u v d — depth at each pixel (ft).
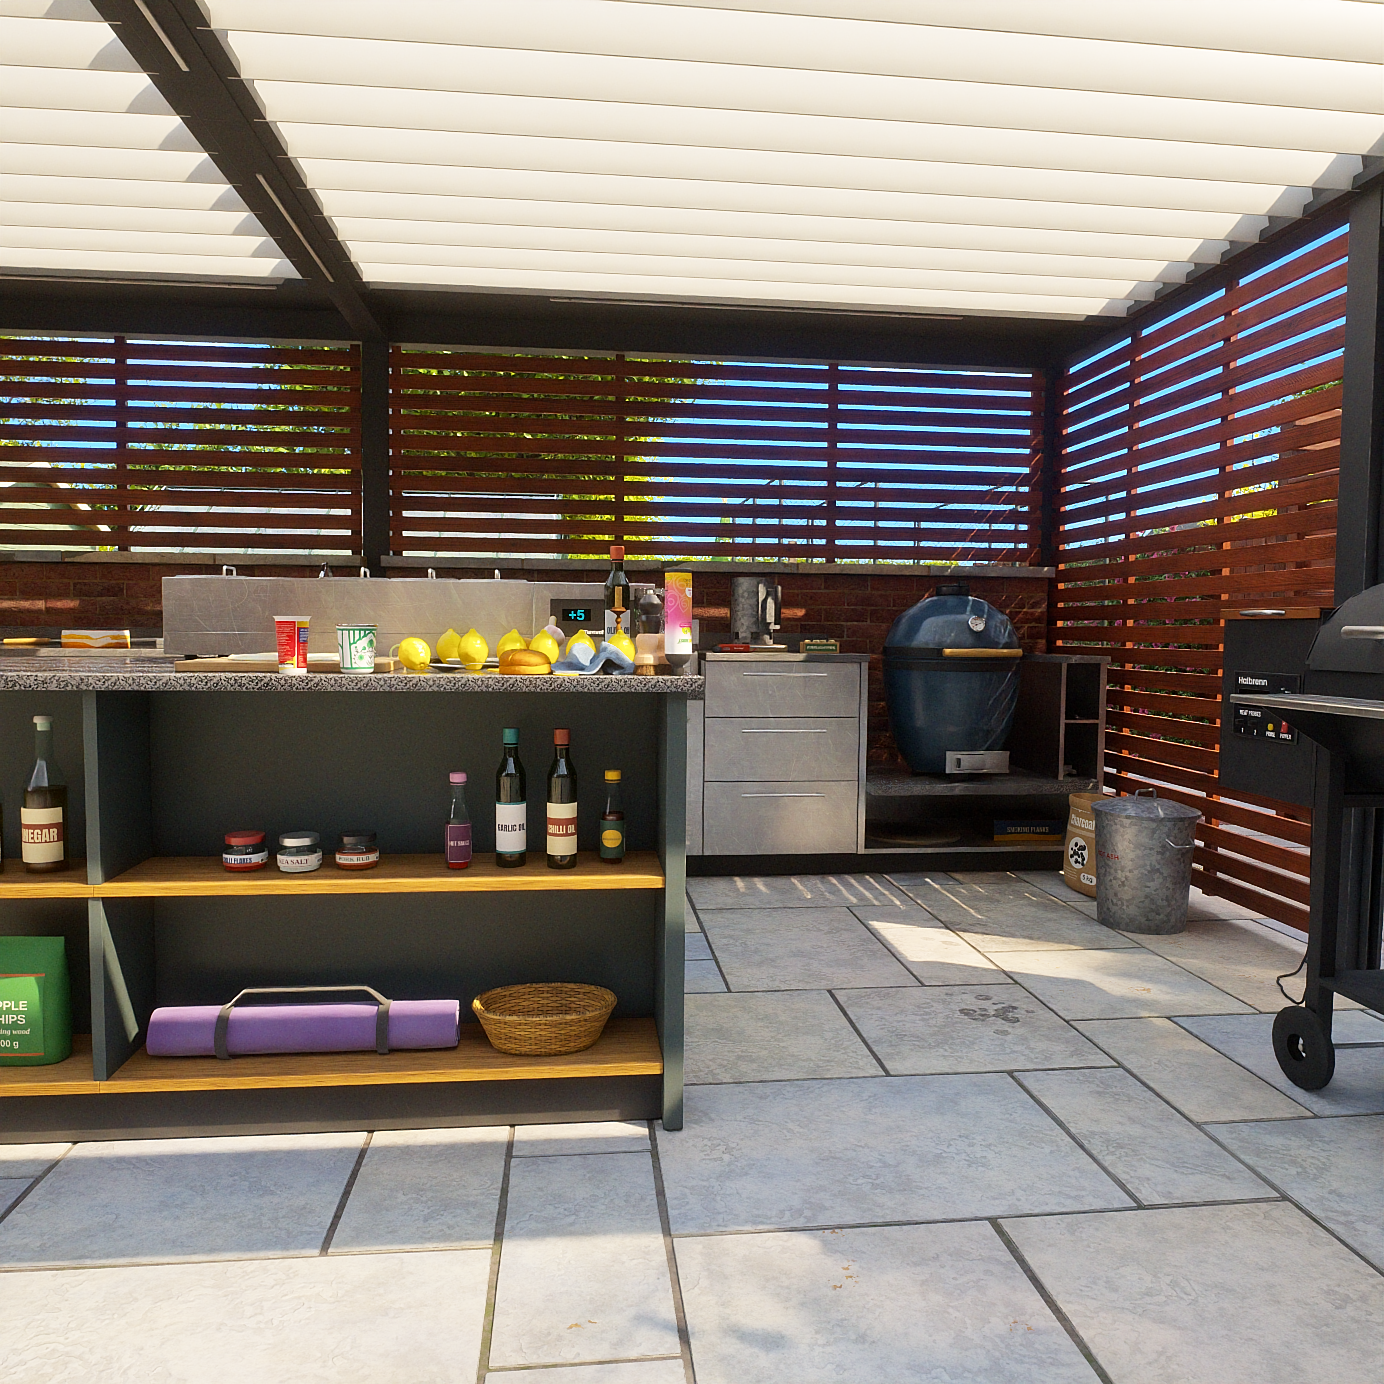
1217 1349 4.702
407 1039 6.746
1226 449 11.981
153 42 7.345
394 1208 5.807
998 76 7.820
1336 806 7.300
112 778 6.432
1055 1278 5.223
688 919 11.703
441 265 11.932
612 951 7.456
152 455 14.828
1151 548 13.545
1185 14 7.273
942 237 11.194
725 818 13.506
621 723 7.364
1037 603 16.133
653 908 7.470
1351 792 7.416
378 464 15.217
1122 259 12.137
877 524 21.304
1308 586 10.631
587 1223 5.684
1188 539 12.725
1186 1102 7.211
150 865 6.802
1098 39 7.230
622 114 8.822
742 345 15.704
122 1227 5.580
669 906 6.640
